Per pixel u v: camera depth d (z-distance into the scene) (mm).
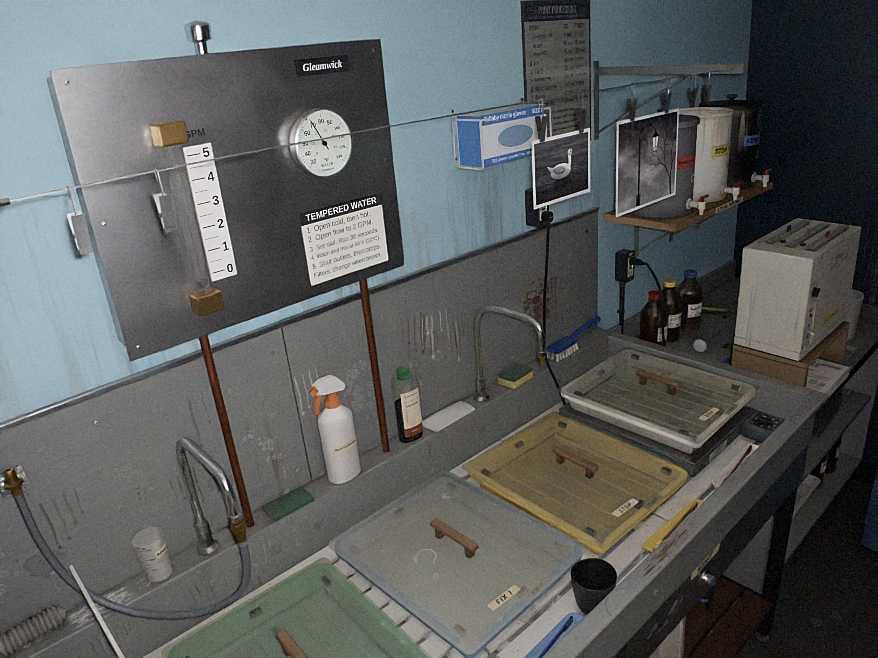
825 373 1980
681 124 1902
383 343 1618
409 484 1700
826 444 2348
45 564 1183
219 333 1329
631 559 1413
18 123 1006
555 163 1260
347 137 1295
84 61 1048
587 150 1318
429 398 1774
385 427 1631
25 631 1147
